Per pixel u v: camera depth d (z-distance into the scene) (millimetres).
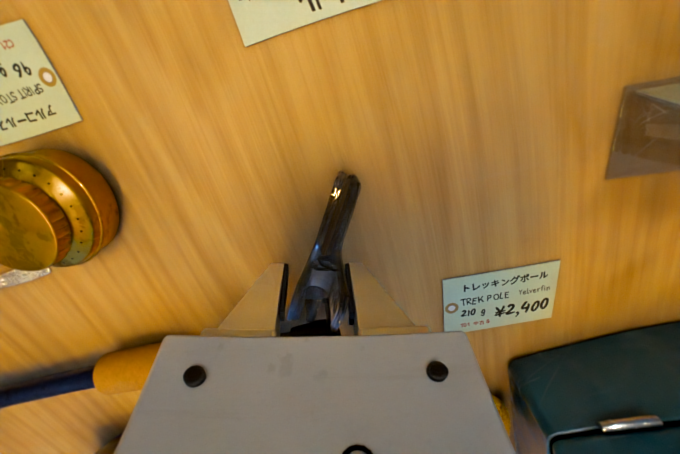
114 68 155
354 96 159
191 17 144
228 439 70
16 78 157
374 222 189
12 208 144
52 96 160
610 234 187
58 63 154
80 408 287
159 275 212
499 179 175
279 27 144
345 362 89
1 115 166
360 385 83
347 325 224
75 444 315
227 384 82
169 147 173
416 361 90
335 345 94
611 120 158
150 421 72
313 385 83
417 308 216
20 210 145
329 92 159
